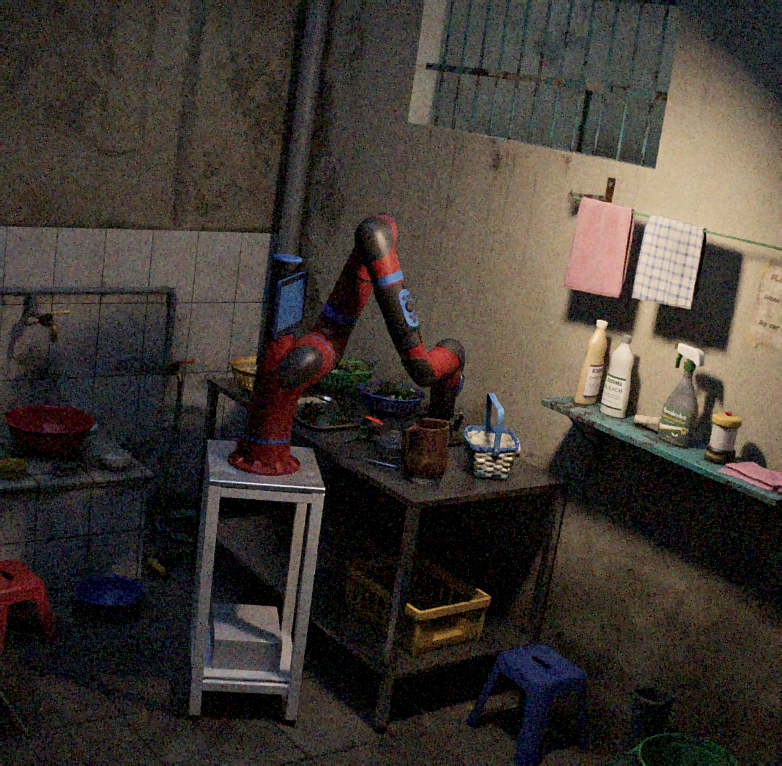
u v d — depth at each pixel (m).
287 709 3.439
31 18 4.062
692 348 3.116
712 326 3.189
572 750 3.524
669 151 3.277
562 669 3.486
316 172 4.738
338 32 4.572
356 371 4.234
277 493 3.248
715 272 3.171
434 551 4.226
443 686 3.816
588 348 3.414
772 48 2.971
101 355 4.624
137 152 4.462
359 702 3.649
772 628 3.061
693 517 3.271
